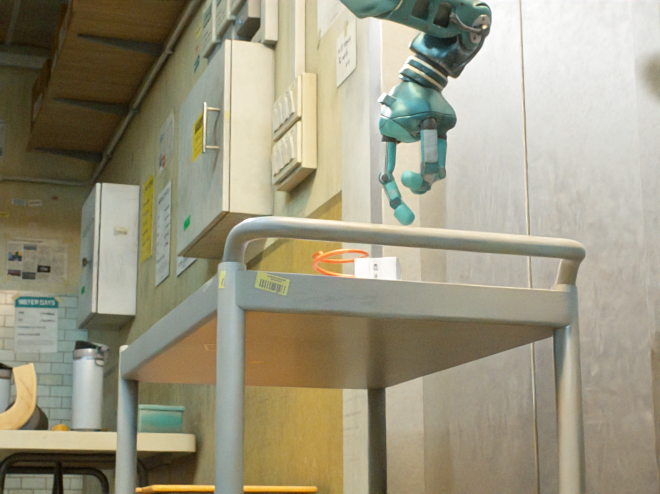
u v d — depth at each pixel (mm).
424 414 2094
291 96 2590
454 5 1566
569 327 1436
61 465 3620
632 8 1435
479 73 1978
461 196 2011
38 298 5466
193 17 3819
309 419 2492
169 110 4082
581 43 1679
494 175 1903
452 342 1537
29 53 5677
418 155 2195
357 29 2374
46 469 3927
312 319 1371
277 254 2784
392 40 2224
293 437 2584
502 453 1817
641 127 1401
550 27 1764
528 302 1424
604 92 1614
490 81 1938
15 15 5336
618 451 1527
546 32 1775
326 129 2512
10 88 5616
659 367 1337
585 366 1614
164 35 4185
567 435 1412
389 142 1629
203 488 2262
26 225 5516
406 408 2092
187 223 3136
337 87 2464
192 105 3175
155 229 4175
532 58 1810
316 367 1752
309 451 2478
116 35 4183
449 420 1998
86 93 4723
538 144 1775
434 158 1590
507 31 1893
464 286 1402
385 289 1370
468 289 1403
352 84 2380
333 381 1908
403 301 1374
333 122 2473
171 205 3947
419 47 1619
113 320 4522
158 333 1620
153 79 4333
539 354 1732
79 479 5369
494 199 1897
